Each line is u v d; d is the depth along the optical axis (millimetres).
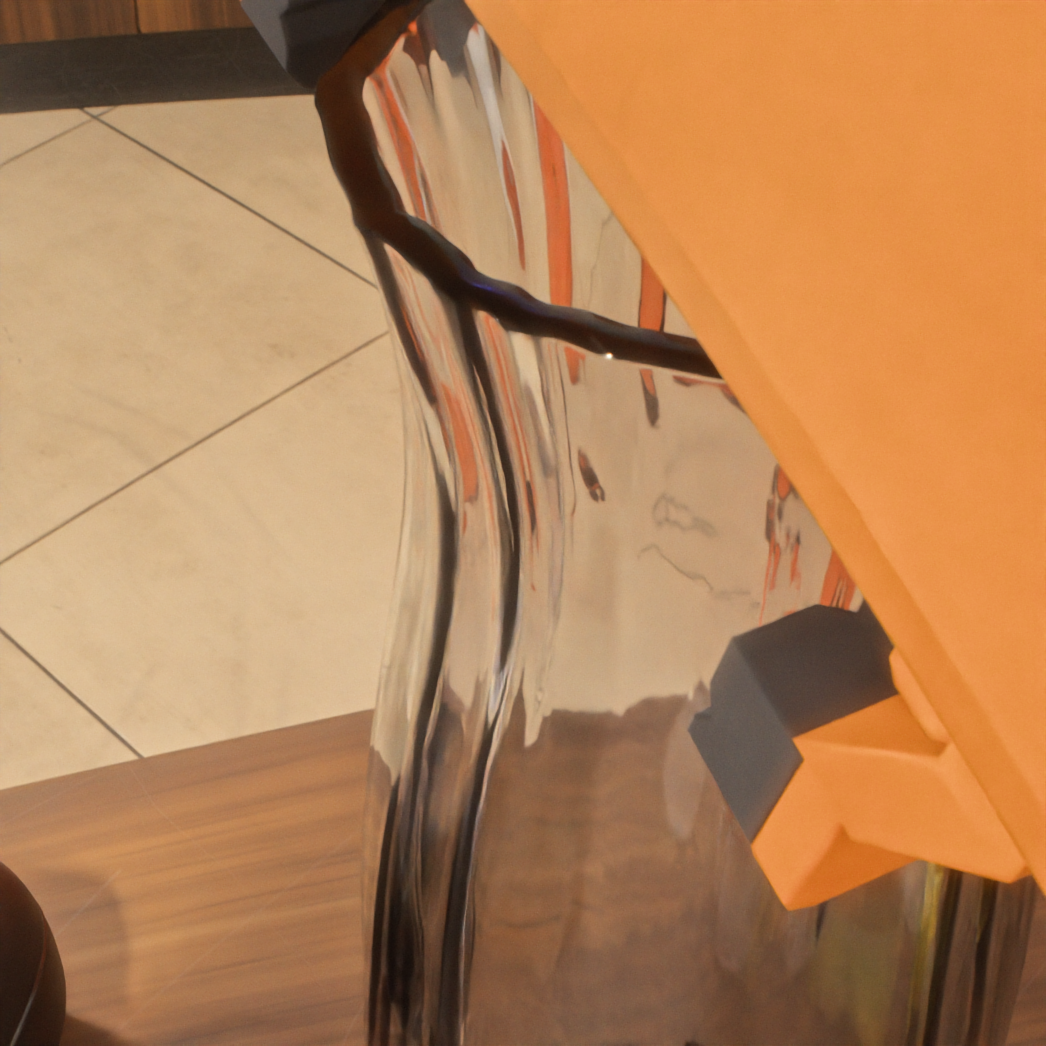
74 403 2016
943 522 79
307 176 2234
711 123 82
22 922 302
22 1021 301
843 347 80
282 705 1760
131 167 2266
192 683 1781
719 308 88
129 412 2002
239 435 1971
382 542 1872
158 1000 337
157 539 1890
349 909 346
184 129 2309
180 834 358
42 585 1863
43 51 2280
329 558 1863
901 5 66
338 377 2016
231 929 345
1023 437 71
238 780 364
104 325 2089
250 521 1898
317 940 343
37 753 1744
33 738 1754
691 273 90
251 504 1911
